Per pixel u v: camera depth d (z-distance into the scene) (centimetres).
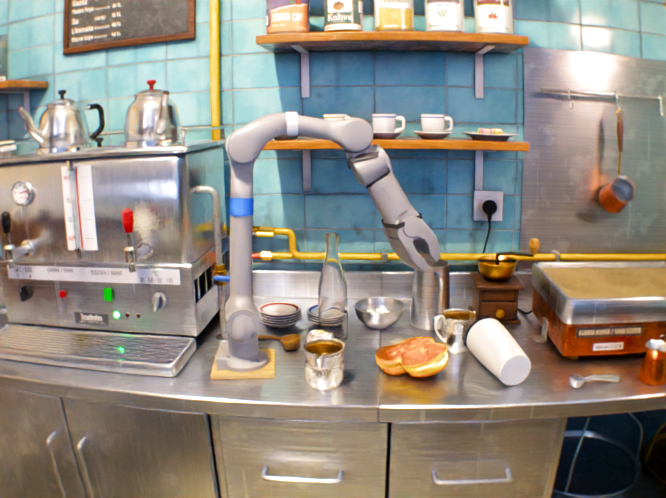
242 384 111.4
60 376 111.2
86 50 154.4
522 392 104.5
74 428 111.2
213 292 141.7
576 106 147.6
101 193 122.9
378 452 105.4
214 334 137.8
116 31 153.3
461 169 155.2
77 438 111.8
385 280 162.0
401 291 162.3
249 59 153.4
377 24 131.1
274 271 164.4
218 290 132.3
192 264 126.0
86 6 152.1
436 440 103.8
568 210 154.4
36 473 116.1
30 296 129.9
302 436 105.9
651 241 153.8
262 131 107.2
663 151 147.5
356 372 116.7
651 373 101.5
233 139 106.1
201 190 127.1
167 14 151.1
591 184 152.1
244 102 156.3
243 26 151.3
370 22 148.3
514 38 124.9
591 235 155.3
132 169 121.0
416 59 149.5
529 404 99.8
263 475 105.1
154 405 106.6
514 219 157.0
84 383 108.8
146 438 109.7
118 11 151.8
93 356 116.2
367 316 137.1
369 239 161.8
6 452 115.8
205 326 143.1
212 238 140.8
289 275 164.2
